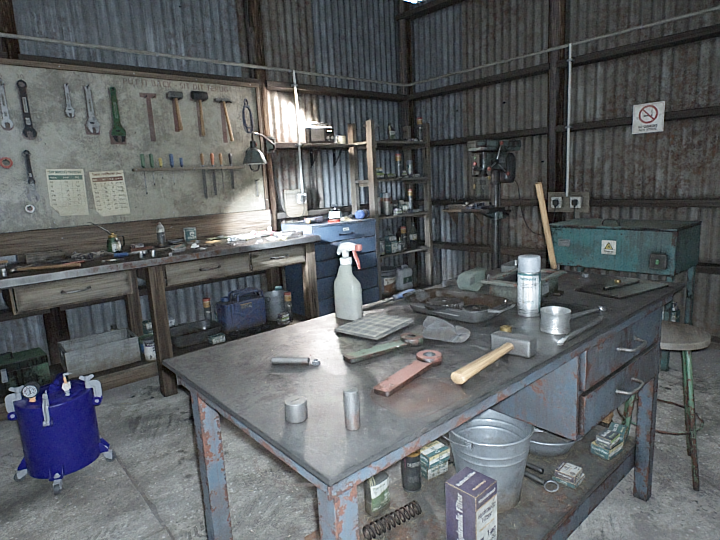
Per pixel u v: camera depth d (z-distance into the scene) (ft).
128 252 10.423
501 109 14.532
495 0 14.101
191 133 11.782
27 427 6.787
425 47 16.261
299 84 13.719
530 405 4.828
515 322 4.505
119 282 9.070
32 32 9.994
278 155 14.065
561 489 5.291
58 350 10.503
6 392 8.600
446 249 16.910
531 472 5.617
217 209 12.413
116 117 10.591
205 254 9.953
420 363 3.531
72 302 8.635
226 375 3.597
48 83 9.787
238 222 12.821
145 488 6.869
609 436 5.834
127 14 11.104
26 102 9.517
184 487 6.846
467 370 3.203
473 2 14.675
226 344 4.305
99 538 5.921
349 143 15.020
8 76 9.356
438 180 16.739
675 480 6.447
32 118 9.671
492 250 13.728
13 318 9.853
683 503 6.003
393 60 16.684
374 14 15.961
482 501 4.364
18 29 9.845
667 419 7.997
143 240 11.286
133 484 6.999
